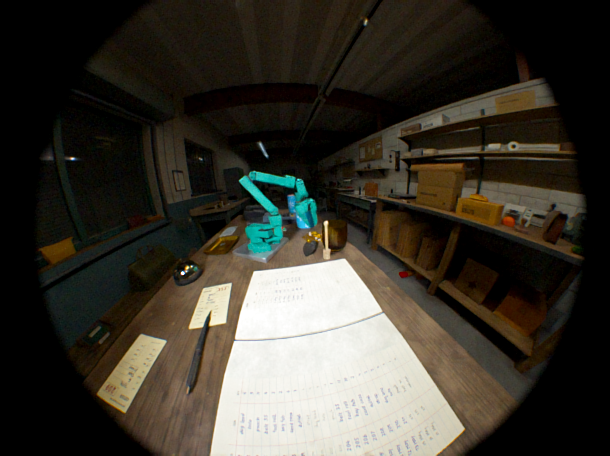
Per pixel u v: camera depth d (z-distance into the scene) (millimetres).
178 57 554
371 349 117
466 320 596
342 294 214
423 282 1158
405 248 1418
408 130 1342
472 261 660
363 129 3730
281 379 93
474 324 532
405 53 764
